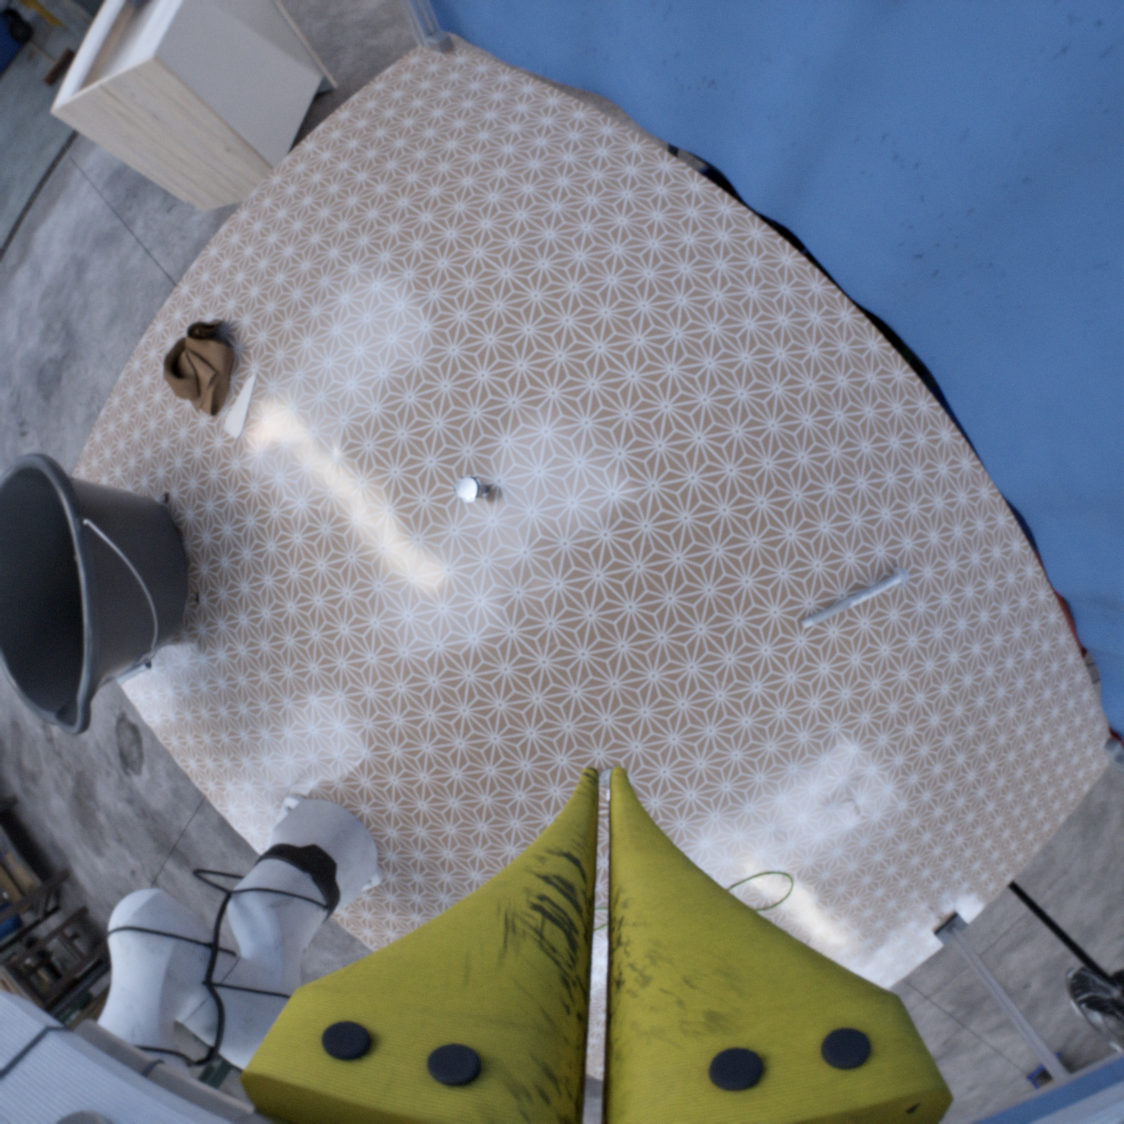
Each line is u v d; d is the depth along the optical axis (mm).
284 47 953
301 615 619
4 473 384
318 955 1780
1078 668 532
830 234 451
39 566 507
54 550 531
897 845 591
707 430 553
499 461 576
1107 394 263
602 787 612
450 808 634
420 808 638
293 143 1357
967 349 420
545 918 52
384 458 586
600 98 1261
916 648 558
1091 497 357
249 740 653
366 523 597
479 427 573
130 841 1838
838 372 528
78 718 407
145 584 510
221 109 882
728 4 243
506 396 567
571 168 521
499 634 599
